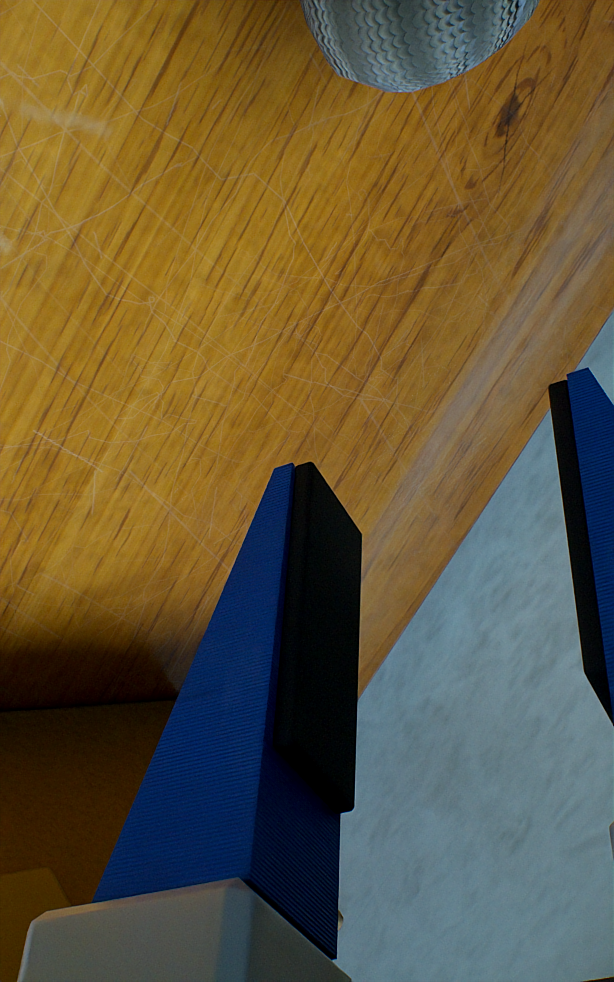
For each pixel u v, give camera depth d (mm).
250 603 108
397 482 376
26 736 329
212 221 281
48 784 316
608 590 91
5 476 290
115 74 246
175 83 255
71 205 258
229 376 312
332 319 320
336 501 122
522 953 402
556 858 399
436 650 445
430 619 449
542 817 405
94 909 90
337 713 107
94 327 279
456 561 445
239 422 323
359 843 456
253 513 347
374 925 445
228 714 100
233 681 103
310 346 322
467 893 420
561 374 392
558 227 350
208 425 317
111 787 326
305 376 327
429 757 440
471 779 426
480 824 421
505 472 406
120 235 269
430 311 340
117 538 322
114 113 251
